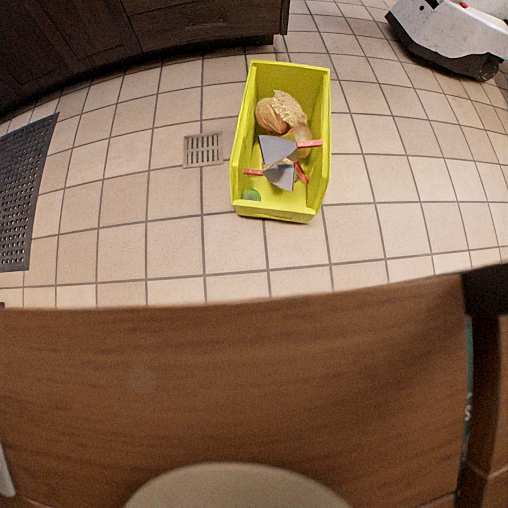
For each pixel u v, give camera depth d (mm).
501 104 931
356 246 802
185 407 98
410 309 103
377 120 893
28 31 575
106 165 886
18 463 90
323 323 103
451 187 835
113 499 88
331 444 93
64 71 847
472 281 98
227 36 868
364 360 100
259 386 99
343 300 105
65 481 89
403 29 890
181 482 74
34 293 801
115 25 707
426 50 869
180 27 790
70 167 894
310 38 996
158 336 104
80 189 872
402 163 855
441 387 95
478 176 844
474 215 812
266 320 104
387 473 88
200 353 103
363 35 1007
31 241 840
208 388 100
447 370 97
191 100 928
